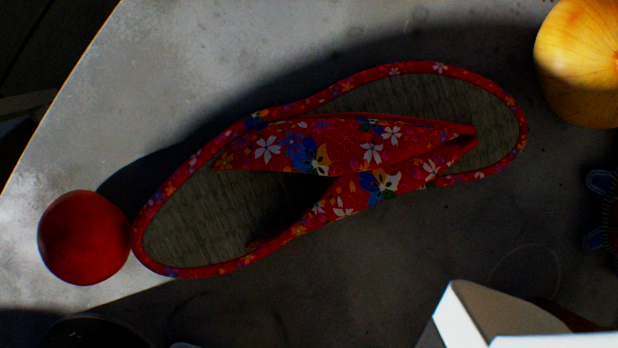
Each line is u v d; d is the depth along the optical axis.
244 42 0.266
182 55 0.264
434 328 0.052
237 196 0.253
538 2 0.277
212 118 0.274
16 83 1.027
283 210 0.263
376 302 0.315
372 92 0.260
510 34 0.280
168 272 0.251
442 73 0.261
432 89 0.263
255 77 0.271
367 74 0.256
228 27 0.263
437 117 0.267
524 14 0.278
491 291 0.056
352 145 0.229
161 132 0.273
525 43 0.283
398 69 0.257
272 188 0.259
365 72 0.257
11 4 0.979
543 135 0.299
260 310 0.307
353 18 0.269
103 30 0.255
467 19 0.276
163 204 0.243
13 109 0.784
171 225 0.246
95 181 0.275
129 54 0.260
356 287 0.310
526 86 0.290
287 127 0.240
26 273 0.284
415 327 0.324
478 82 0.264
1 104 0.748
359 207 0.236
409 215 0.302
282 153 0.232
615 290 0.341
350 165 0.228
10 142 1.060
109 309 0.296
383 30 0.272
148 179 0.279
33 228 0.278
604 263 0.332
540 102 0.294
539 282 0.328
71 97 0.262
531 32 0.281
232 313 0.306
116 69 0.261
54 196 0.274
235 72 0.269
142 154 0.275
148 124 0.271
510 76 0.287
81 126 0.266
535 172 0.305
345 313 0.314
